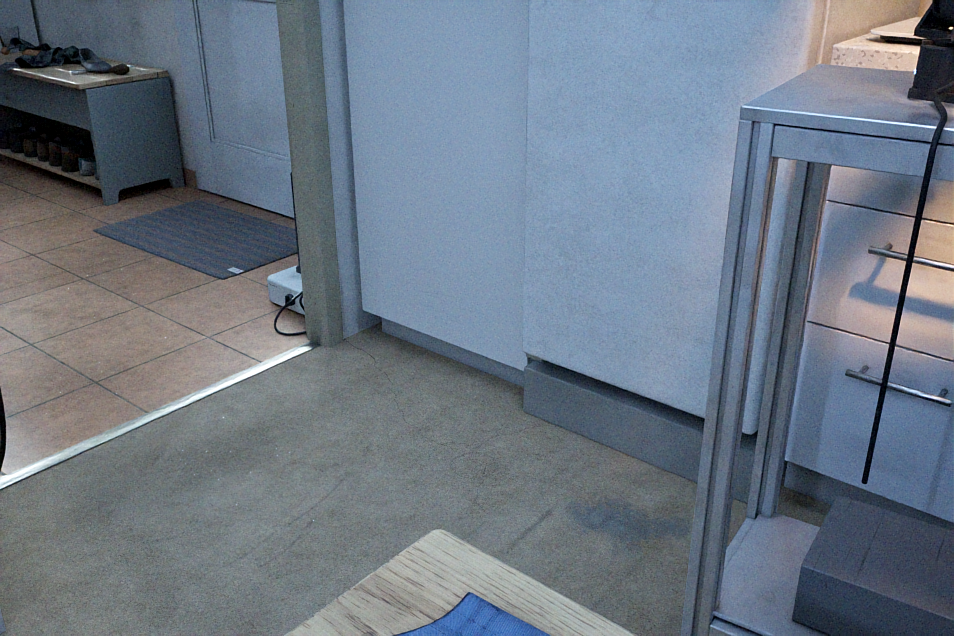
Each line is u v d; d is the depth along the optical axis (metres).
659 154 1.669
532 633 0.489
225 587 1.617
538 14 1.741
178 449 2.018
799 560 1.444
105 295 2.794
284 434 2.070
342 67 2.254
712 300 1.695
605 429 2.002
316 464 1.961
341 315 2.466
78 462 1.975
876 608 1.242
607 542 1.721
